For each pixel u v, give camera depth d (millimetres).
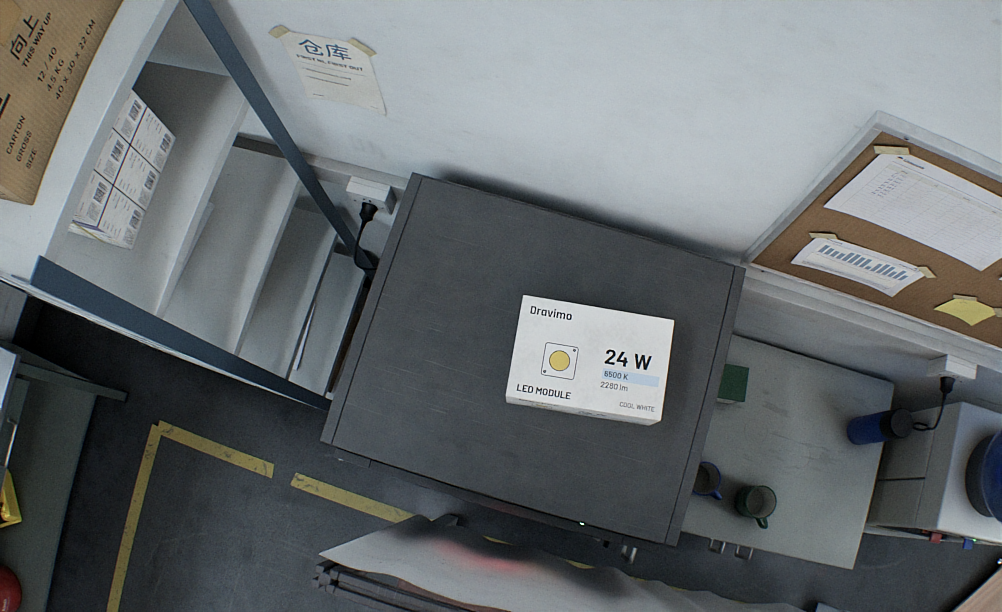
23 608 2145
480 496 1323
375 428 1219
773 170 991
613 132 1039
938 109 712
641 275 1280
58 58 698
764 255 1265
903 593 2360
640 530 1183
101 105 754
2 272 1030
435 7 851
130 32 778
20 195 696
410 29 917
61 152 741
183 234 1043
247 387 2531
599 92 943
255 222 1405
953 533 1518
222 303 1368
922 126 755
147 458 2465
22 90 651
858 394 1773
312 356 2053
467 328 1258
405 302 1267
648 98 920
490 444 1214
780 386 1778
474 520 2436
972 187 805
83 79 764
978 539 1533
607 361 1145
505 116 1090
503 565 1244
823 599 2364
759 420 1759
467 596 862
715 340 1255
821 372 1786
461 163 1317
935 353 1413
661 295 1272
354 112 1224
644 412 1127
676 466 1207
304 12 934
